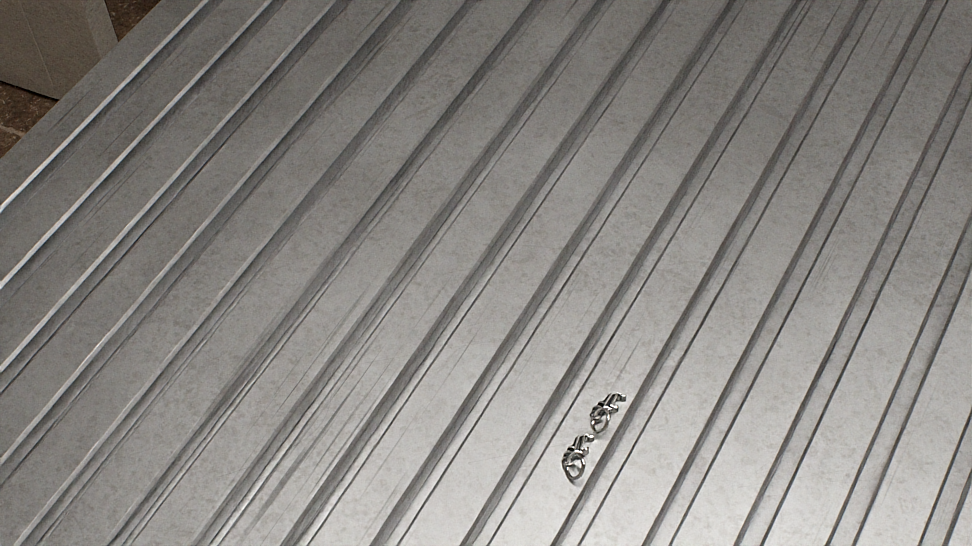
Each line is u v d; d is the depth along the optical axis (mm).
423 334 588
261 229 628
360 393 571
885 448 559
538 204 647
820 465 542
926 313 585
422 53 698
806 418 569
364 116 670
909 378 579
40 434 576
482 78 700
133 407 574
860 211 621
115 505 543
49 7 1652
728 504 533
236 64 696
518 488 555
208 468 552
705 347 578
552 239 618
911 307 587
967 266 614
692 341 581
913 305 587
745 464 543
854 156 658
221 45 705
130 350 589
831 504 531
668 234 633
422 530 531
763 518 542
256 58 698
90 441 562
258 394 573
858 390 562
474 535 536
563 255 614
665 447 550
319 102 685
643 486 539
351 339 594
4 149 1774
